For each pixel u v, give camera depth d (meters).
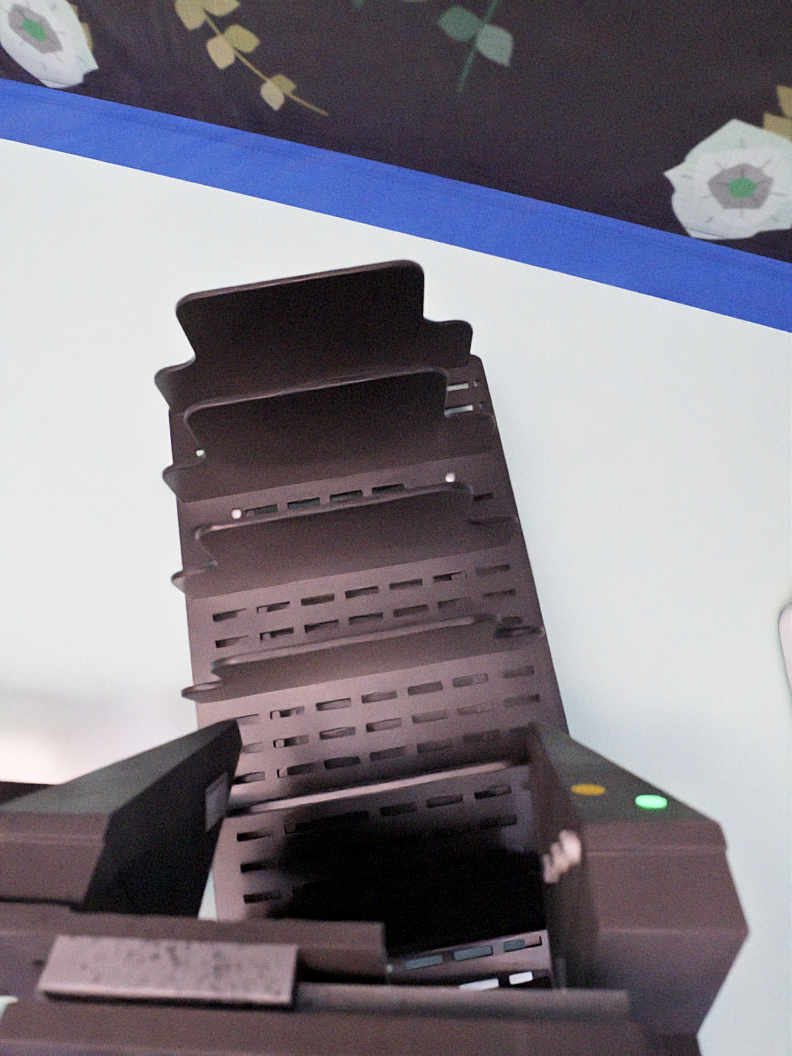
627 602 0.341
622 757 0.321
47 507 0.360
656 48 0.307
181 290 0.394
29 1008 0.114
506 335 0.382
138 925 0.124
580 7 0.301
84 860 0.137
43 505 0.360
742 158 0.343
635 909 0.125
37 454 0.368
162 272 0.398
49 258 0.402
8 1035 0.111
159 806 0.167
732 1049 0.287
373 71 0.362
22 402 0.377
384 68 0.358
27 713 0.331
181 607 0.344
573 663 0.333
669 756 0.321
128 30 0.382
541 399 0.371
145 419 0.372
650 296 0.388
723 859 0.131
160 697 0.332
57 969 0.118
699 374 0.374
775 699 0.327
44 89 0.439
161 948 0.121
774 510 0.352
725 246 0.397
